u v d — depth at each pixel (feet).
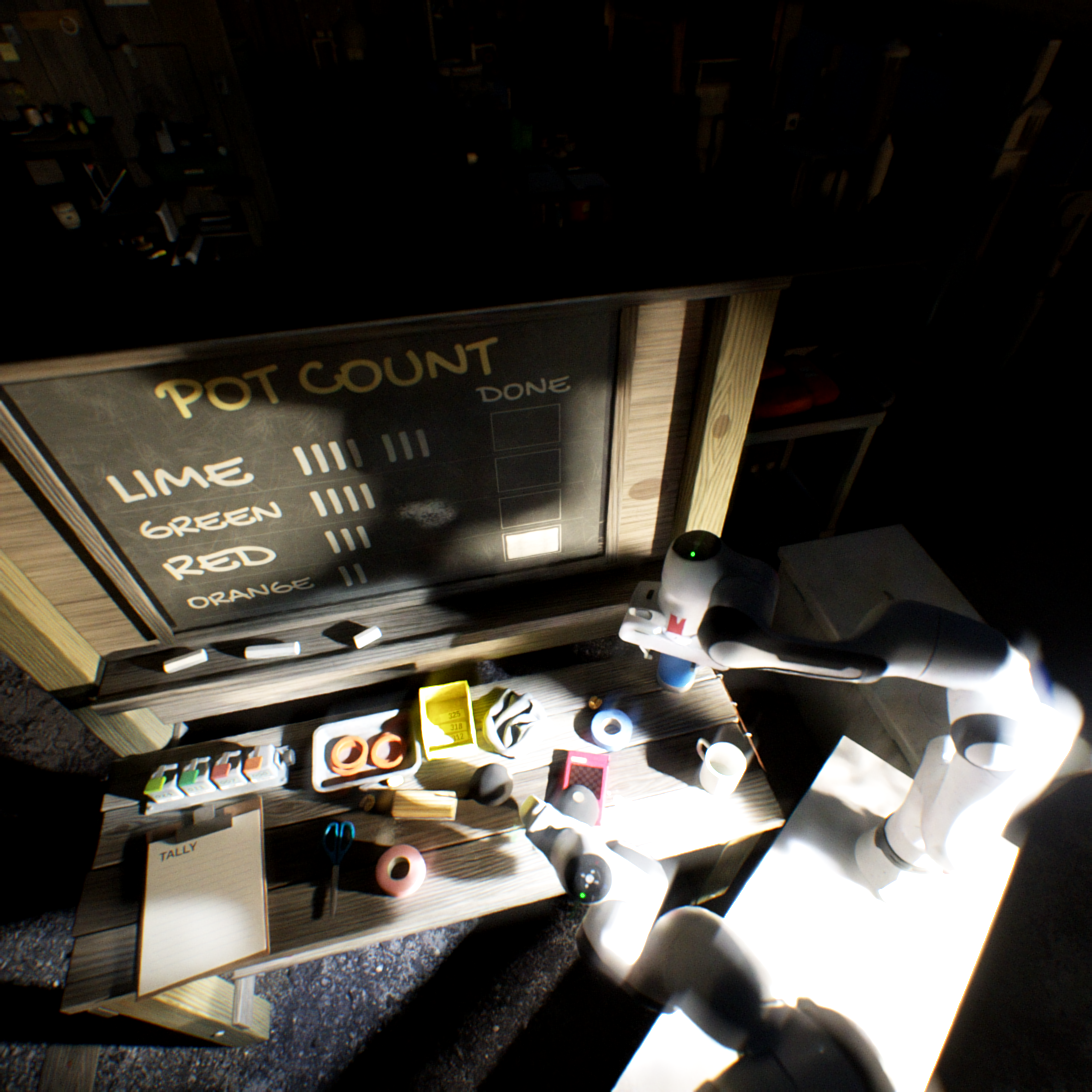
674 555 3.178
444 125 19.796
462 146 19.288
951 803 3.586
